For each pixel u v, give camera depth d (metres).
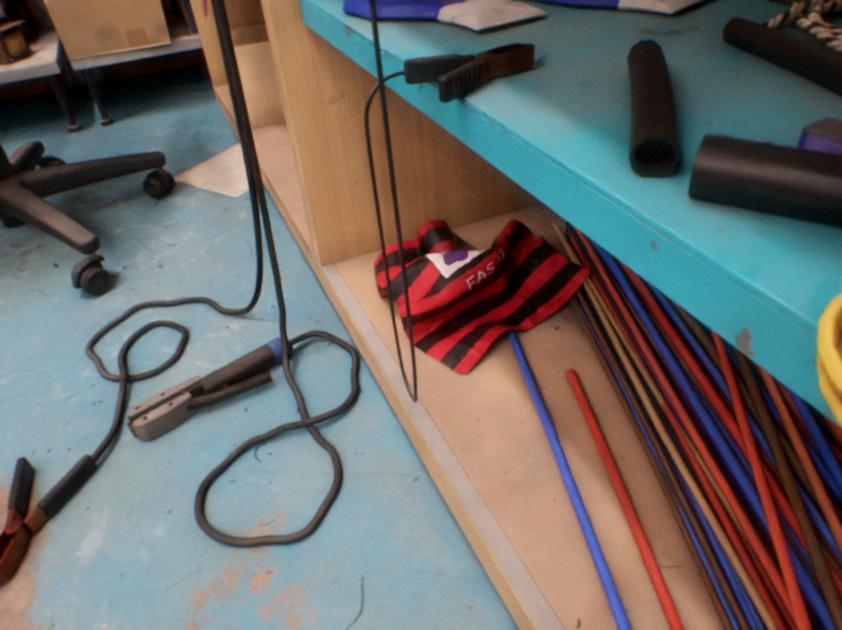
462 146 0.865
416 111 0.808
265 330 0.979
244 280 1.093
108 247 1.212
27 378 0.924
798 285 0.220
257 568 0.662
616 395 0.649
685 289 0.256
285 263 1.128
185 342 0.959
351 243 0.874
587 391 0.656
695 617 0.467
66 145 1.648
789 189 0.243
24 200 1.115
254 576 0.655
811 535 0.446
